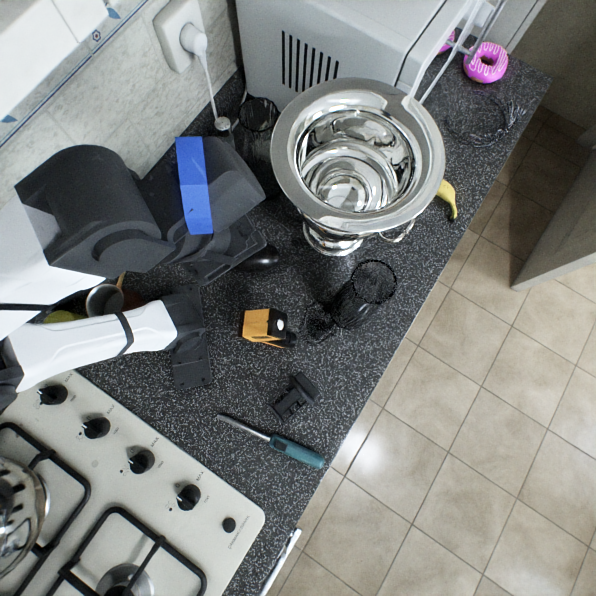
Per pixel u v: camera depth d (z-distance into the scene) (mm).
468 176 759
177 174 264
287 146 483
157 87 590
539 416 1517
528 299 1640
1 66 112
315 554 1374
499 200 1759
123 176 237
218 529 583
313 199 466
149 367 648
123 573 562
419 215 734
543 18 1510
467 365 1561
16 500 494
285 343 623
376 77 556
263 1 558
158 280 687
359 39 519
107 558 569
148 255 255
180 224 267
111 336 432
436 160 481
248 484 606
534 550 1397
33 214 230
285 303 683
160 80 588
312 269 701
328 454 621
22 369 344
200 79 670
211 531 582
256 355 658
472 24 767
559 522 1422
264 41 626
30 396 624
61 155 223
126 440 611
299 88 674
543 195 1770
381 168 609
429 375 1546
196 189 253
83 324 416
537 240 1712
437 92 809
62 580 549
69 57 440
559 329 1610
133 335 454
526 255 1692
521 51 1658
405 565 1373
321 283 694
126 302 617
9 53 112
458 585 1362
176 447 611
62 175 220
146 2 488
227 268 413
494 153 774
